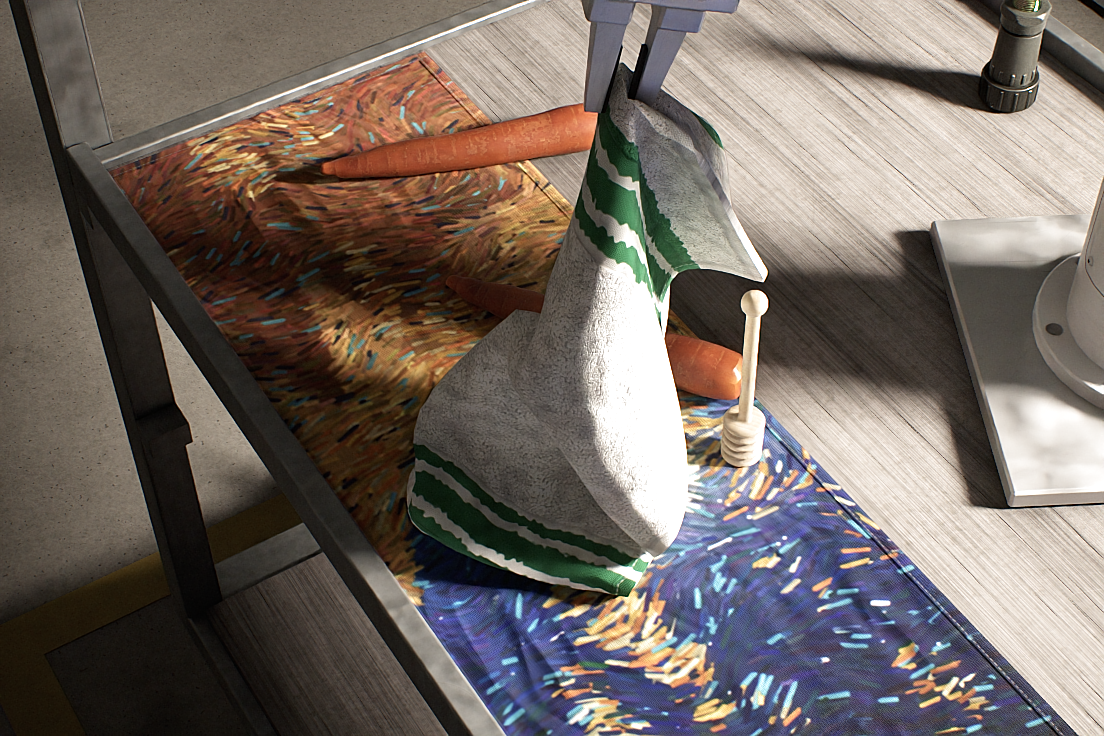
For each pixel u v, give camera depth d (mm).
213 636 1374
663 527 811
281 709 1315
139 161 1050
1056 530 862
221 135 1065
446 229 1008
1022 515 869
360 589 838
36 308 1868
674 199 773
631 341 761
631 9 693
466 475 849
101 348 1829
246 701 1334
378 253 995
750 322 824
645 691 801
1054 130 1064
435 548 856
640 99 728
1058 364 908
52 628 1595
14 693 1549
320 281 980
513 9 1143
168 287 960
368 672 1336
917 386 926
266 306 968
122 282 1132
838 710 794
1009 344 929
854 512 869
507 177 1038
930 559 851
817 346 946
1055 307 933
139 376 1192
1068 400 903
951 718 791
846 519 866
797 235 1004
